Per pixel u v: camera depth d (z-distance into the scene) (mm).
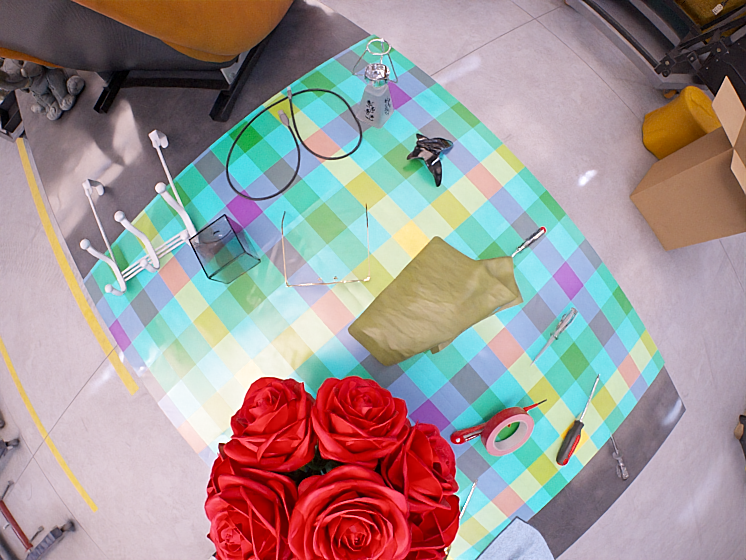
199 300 525
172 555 1199
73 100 545
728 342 1292
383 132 548
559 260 534
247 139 546
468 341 523
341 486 238
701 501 1216
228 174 539
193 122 551
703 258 1327
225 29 365
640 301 1306
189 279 527
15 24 188
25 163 1348
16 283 1293
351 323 524
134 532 1204
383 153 545
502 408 515
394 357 497
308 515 230
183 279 527
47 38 256
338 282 484
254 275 529
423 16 1411
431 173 543
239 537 221
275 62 561
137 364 516
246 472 279
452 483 306
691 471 1235
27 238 1312
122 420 1251
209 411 512
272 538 228
